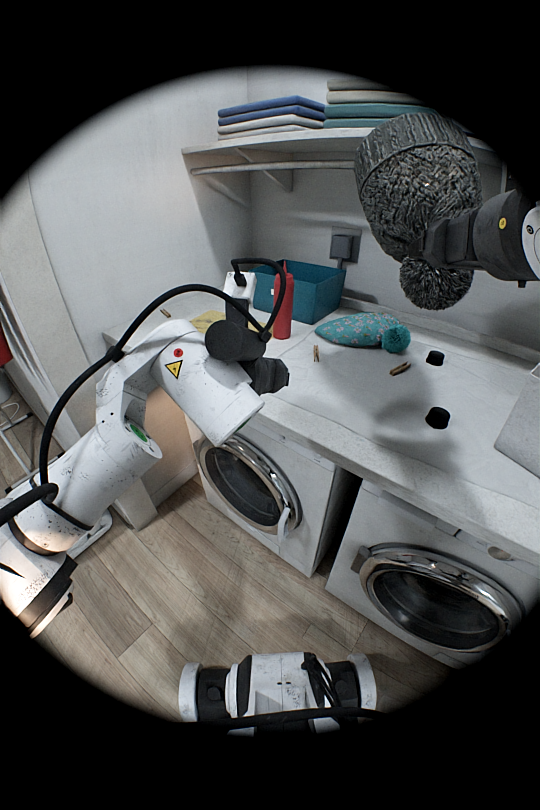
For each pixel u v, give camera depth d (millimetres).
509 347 760
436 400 606
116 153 709
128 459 247
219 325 245
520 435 444
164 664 911
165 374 262
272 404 603
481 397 612
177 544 1279
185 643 972
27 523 222
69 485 233
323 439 523
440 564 589
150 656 929
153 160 800
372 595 809
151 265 949
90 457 239
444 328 853
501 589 526
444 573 576
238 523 1305
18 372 1422
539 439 417
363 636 984
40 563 226
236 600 1098
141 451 250
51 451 1710
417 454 490
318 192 992
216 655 945
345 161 632
